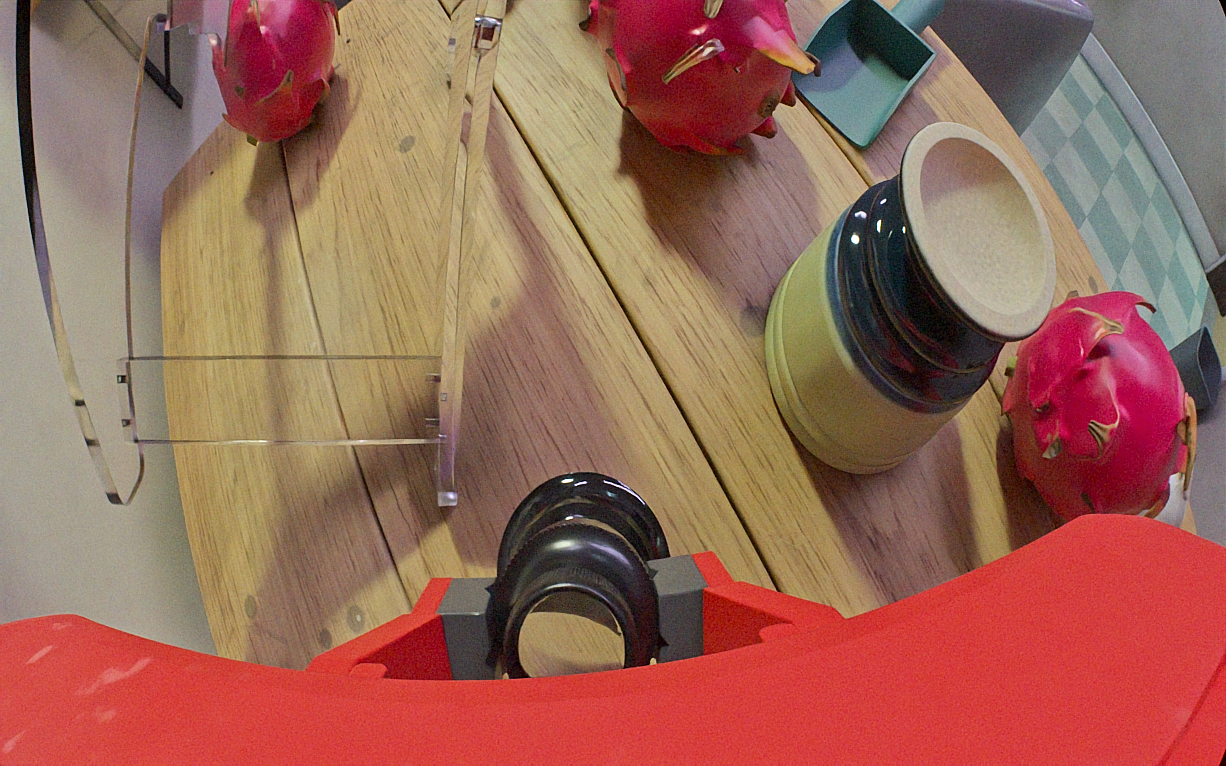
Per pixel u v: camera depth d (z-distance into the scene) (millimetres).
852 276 138
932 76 240
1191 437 89
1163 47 833
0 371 107
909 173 108
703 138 198
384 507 210
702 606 80
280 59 215
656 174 235
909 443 156
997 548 176
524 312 225
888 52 236
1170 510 127
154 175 307
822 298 154
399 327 230
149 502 209
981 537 179
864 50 244
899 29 218
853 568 184
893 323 125
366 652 61
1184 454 104
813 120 236
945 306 112
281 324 239
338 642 196
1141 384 105
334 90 281
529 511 108
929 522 184
